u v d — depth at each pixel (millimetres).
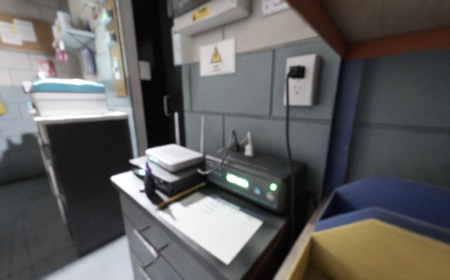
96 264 1157
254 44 541
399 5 215
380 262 197
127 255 1224
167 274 454
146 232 500
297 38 459
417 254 175
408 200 295
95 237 1253
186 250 329
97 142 1173
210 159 517
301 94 438
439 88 321
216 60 646
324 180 424
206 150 782
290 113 507
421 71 331
